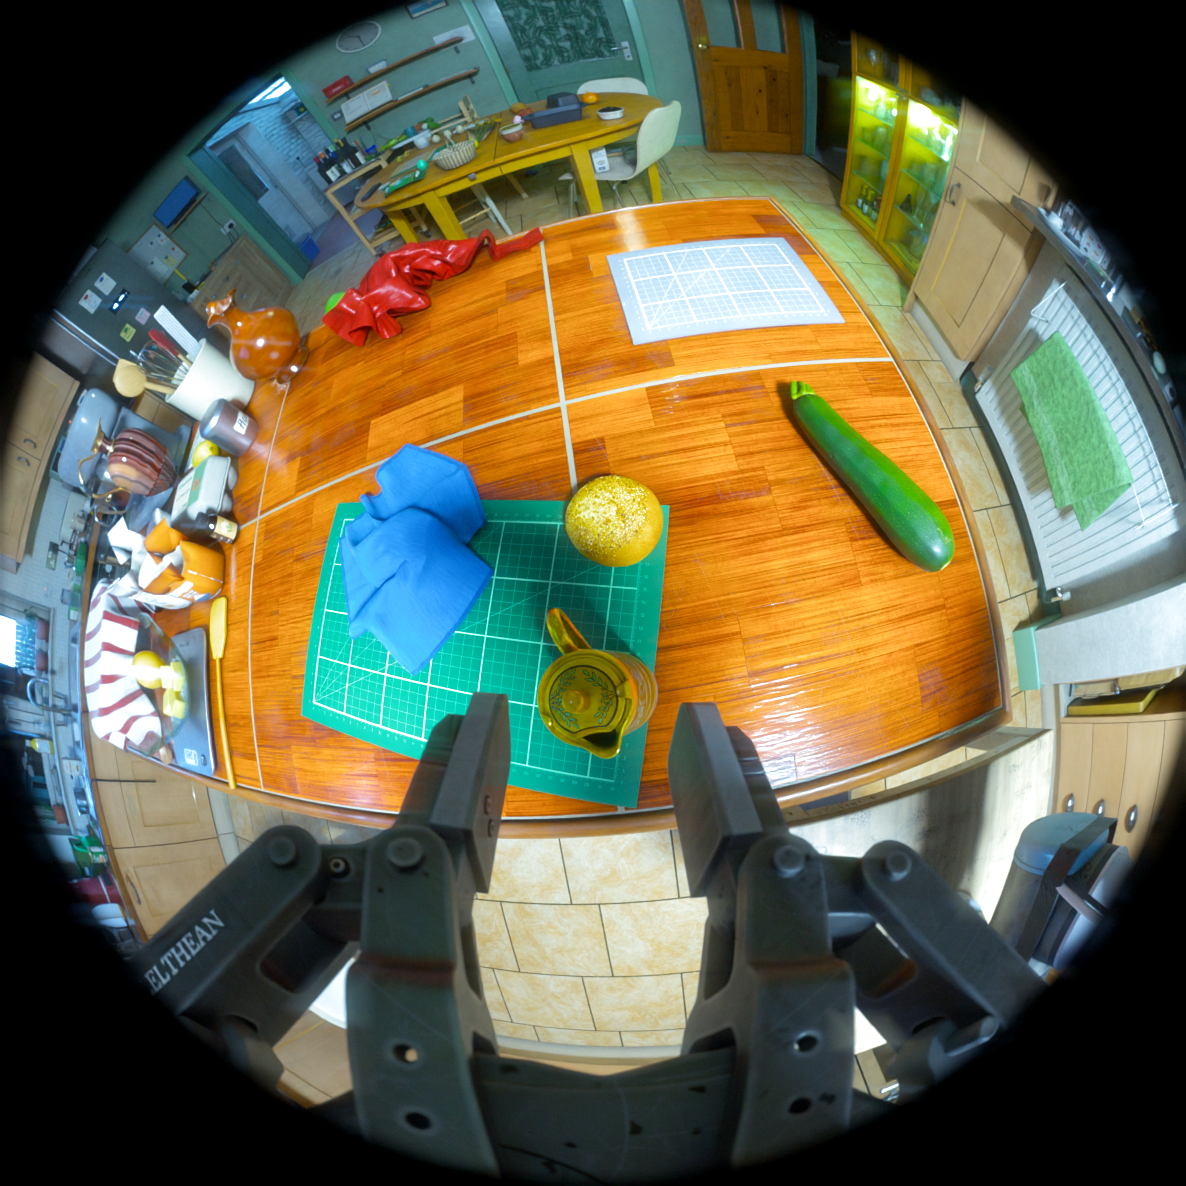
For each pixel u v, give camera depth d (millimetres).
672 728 314
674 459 361
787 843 52
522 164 1009
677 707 317
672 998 922
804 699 298
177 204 841
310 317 2123
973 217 563
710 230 427
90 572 832
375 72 741
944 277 910
